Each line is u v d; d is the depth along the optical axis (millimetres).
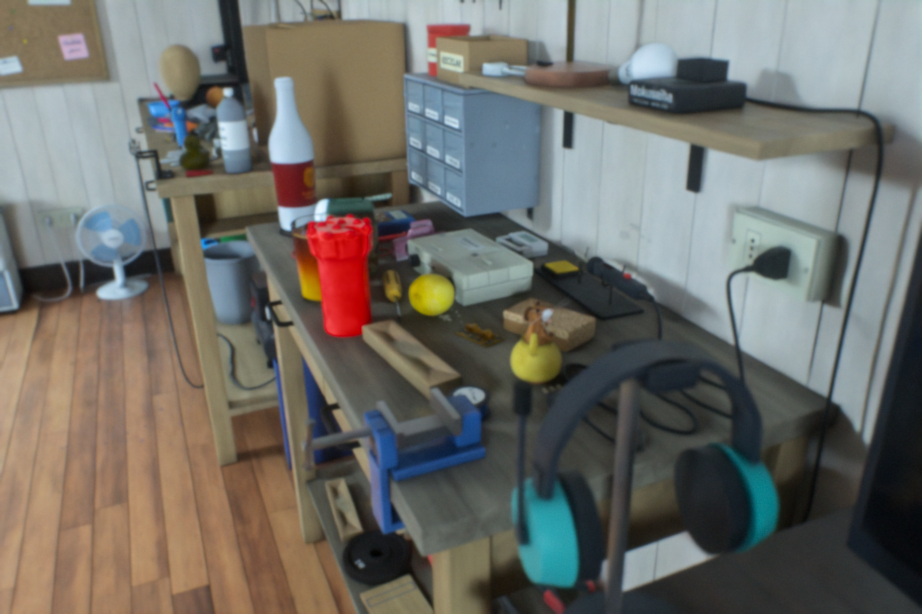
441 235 1249
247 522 1840
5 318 3029
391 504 771
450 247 1197
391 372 913
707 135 700
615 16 1075
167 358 2670
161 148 2141
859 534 606
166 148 2139
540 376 858
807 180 813
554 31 1234
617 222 1163
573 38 1023
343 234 948
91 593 1635
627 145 1104
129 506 1906
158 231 3423
